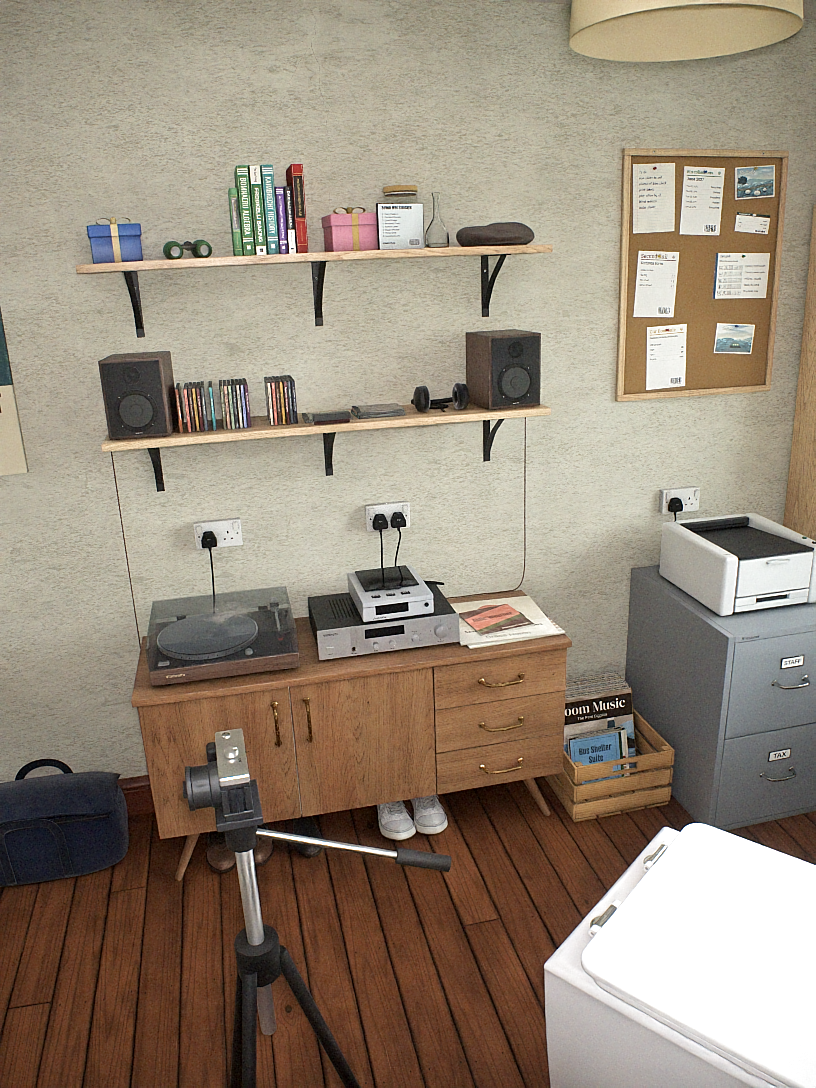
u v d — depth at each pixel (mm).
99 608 2626
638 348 2743
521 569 2914
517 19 2357
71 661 2659
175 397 2422
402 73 2338
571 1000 1443
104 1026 2027
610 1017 1387
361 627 2423
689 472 2943
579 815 2725
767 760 2597
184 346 2441
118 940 2307
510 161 2480
